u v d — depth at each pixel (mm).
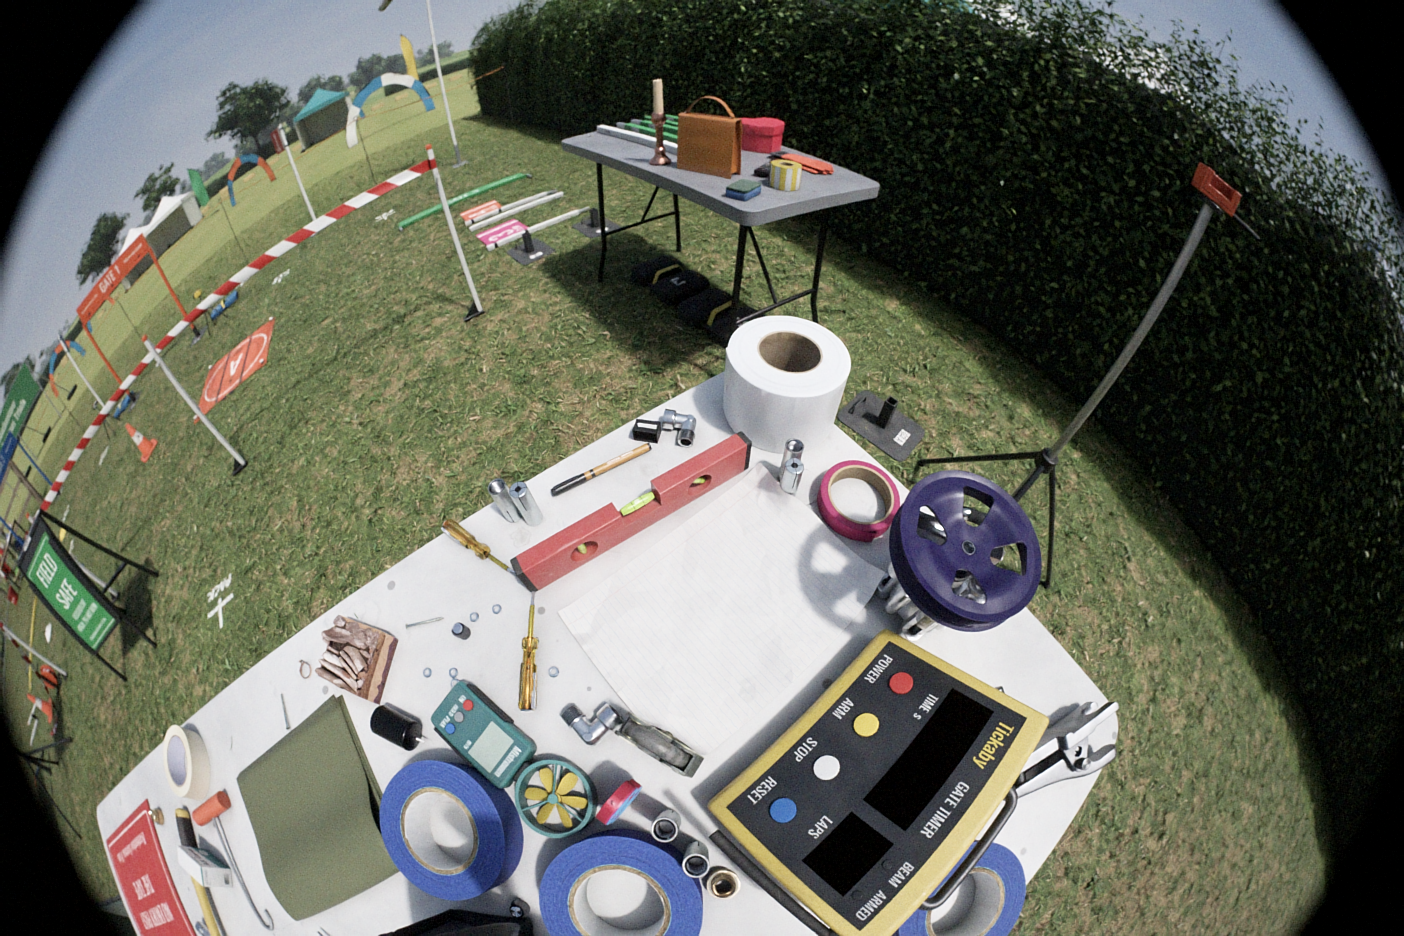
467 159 3964
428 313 2047
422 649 427
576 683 420
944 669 356
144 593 1012
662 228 2486
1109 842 712
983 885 273
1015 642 436
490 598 467
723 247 2314
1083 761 304
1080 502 1420
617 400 1654
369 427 1593
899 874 230
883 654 392
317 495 1397
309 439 1563
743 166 1251
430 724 381
